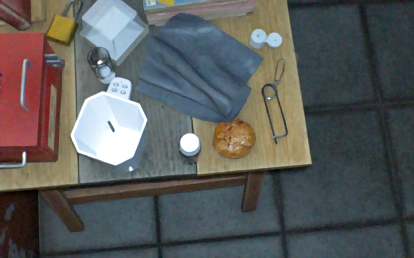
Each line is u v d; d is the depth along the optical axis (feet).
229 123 2.880
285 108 3.014
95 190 4.662
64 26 3.031
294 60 3.095
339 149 5.564
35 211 5.178
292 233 5.315
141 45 3.093
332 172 5.495
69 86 3.012
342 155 5.547
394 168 5.525
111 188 4.671
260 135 2.967
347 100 5.713
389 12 6.017
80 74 3.034
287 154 2.942
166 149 2.930
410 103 5.726
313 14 5.980
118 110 2.678
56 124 2.868
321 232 5.326
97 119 2.733
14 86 2.558
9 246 4.319
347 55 5.856
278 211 5.371
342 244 5.299
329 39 5.902
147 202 5.357
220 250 5.250
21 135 2.493
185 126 2.969
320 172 5.492
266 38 3.037
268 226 5.327
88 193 4.653
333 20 5.967
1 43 2.616
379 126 5.645
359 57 5.854
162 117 2.979
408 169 5.527
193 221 5.319
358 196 5.435
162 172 2.895
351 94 5.733
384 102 5.720
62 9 3.141
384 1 6.053
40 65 2.590
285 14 3.174
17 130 2.499
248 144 2.862
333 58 5.841
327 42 5.891
